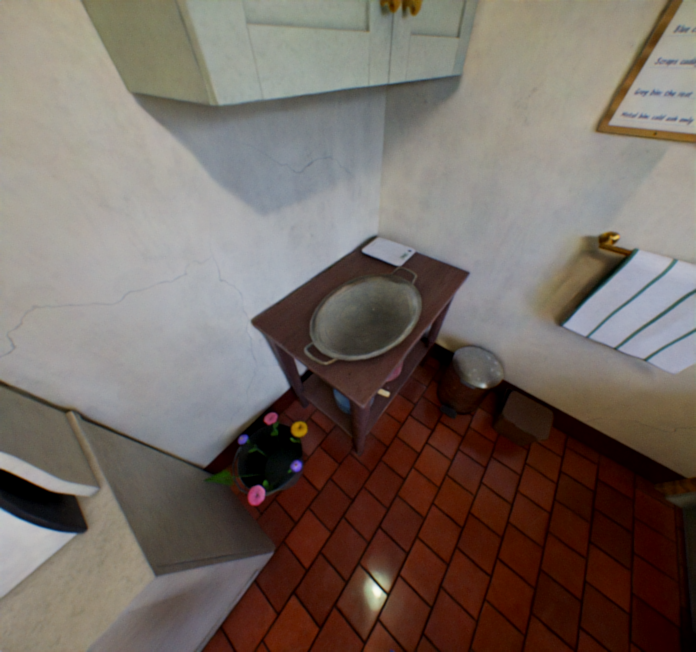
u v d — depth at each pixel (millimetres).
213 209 643
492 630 907
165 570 442
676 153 612
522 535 1084
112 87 425
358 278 1035
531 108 718
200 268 688
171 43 301
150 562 409
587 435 1292
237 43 301
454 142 885
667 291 708
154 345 687
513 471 1257
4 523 356
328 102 757
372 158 1036
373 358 789
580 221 800
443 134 891
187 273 666
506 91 729
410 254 1160
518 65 685
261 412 1280
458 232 1072
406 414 1446
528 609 941
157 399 773
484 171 881
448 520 1120
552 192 801
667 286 699
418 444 1336
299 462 949
